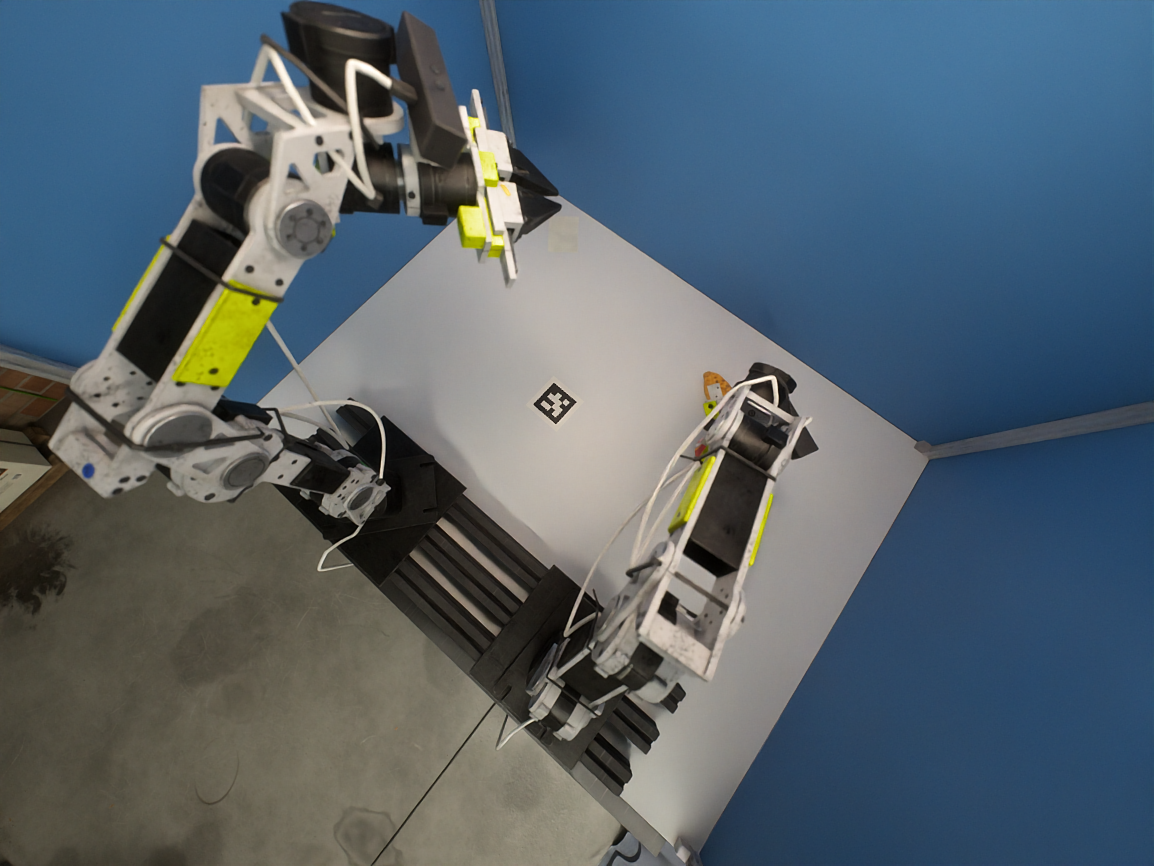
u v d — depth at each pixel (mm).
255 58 482
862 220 547
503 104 809
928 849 395
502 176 384
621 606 359
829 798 514
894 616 619
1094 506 478
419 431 803
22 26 344
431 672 1424
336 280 781
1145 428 486
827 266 637
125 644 1435
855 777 504
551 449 796
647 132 663
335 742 1364
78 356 527
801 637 712
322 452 537
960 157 429
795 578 737
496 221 363
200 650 1433
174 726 1370
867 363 737
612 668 341
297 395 820
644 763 660
